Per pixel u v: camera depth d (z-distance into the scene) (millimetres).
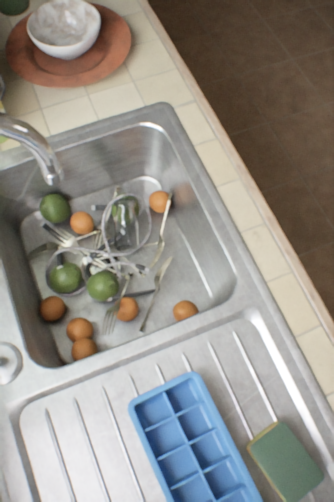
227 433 558
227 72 2054
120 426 594
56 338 804
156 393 577
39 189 848
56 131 789
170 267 865
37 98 821
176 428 589
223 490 559
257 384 618
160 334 640
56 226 897
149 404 601
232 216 725
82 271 857
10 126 396
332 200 1779
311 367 627
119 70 852
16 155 763
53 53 796
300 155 1867
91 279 792
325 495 562
